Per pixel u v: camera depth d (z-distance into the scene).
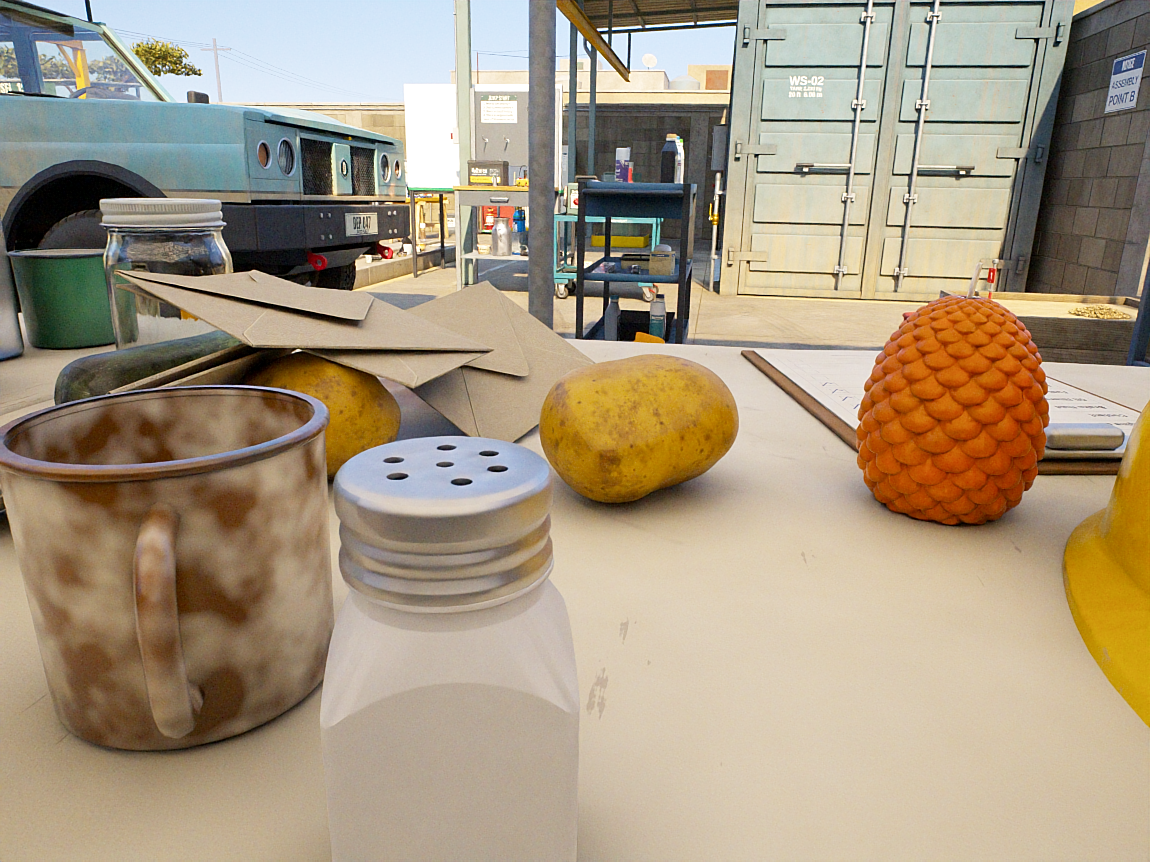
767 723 0.234
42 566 0.201
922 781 0.212
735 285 7.018
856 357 0.715
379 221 4.505
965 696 0.248
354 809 0.145
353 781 0.143
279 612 0.221
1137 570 0.284
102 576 0.197
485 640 0.142
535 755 0.146
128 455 0.258
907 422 0.362
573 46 11.607
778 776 0.213
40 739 0.221
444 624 0.140
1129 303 4.903
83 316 0.711
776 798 0.205
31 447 0.228
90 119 3.433
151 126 3.396
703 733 0.229
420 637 0.141
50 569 0.200
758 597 0.306
